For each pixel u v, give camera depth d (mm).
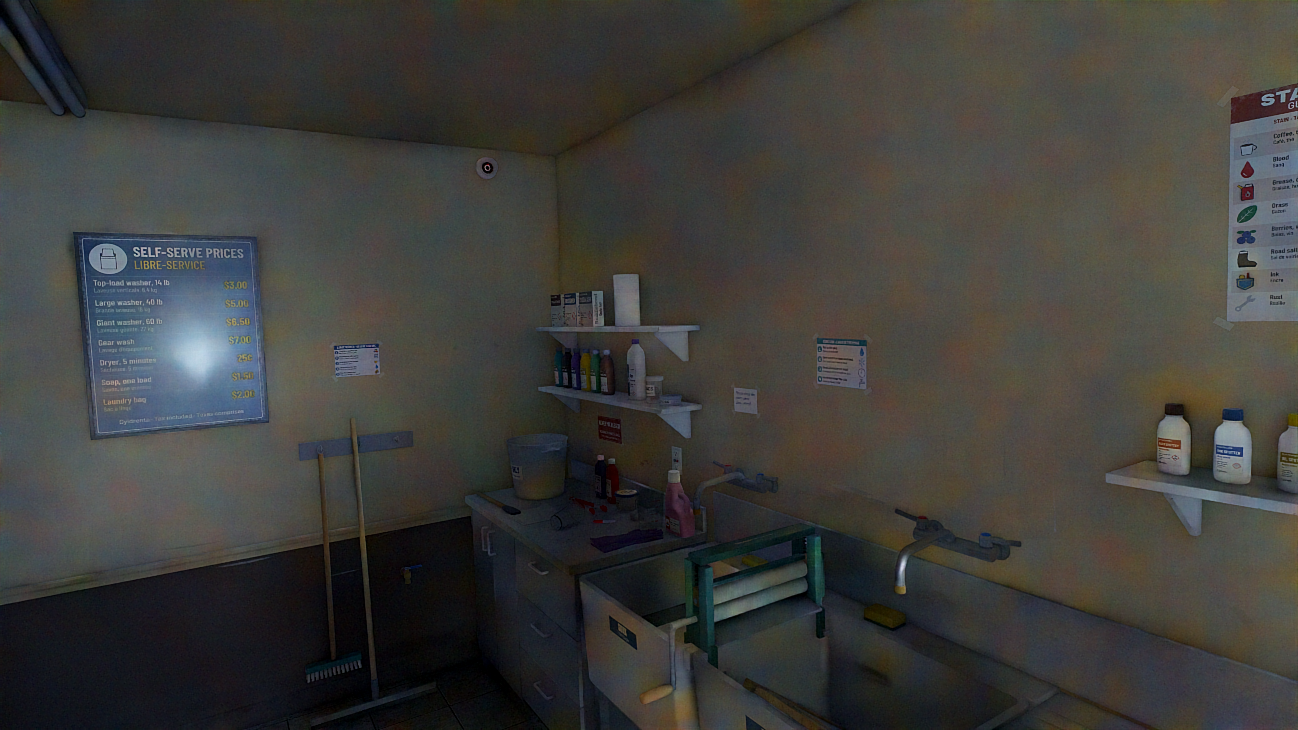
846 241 2081
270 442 3080
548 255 3773
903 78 1878
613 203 3262
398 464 3381
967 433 1782
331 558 3231
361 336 3271
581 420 3697
